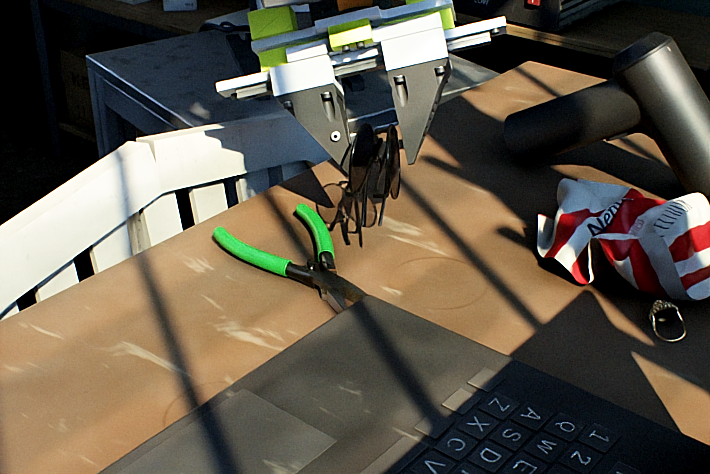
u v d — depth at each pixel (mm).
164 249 688
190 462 470
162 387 553
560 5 1546
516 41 1969
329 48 663
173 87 1110
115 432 519
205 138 761
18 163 2593
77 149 2663
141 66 1171
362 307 589
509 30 1622
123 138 1248
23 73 3193
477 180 787
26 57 3170
